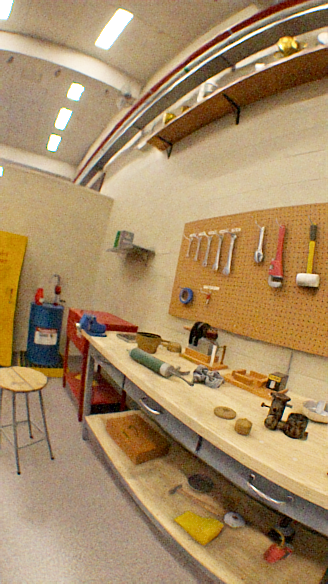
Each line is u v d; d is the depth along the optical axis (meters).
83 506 0.868
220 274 1.407
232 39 1.451
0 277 2.101
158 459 1.203
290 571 0.384
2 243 2.064
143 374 0.918
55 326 2.547
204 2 1.574
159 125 2.593
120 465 1.072
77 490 0.978
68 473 1.097
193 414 0.642
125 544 0.678
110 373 1.204
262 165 1.264
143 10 1.825
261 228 1.178
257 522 0.723
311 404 0.745
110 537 0.702
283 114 1.137
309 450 0.467
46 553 0.467
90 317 1.375
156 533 0.792
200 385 0.910
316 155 0.971
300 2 0.688
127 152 3.352
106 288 2.906
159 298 1.922
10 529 0.504
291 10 0.784
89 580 0.400
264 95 1.238
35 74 3.221
